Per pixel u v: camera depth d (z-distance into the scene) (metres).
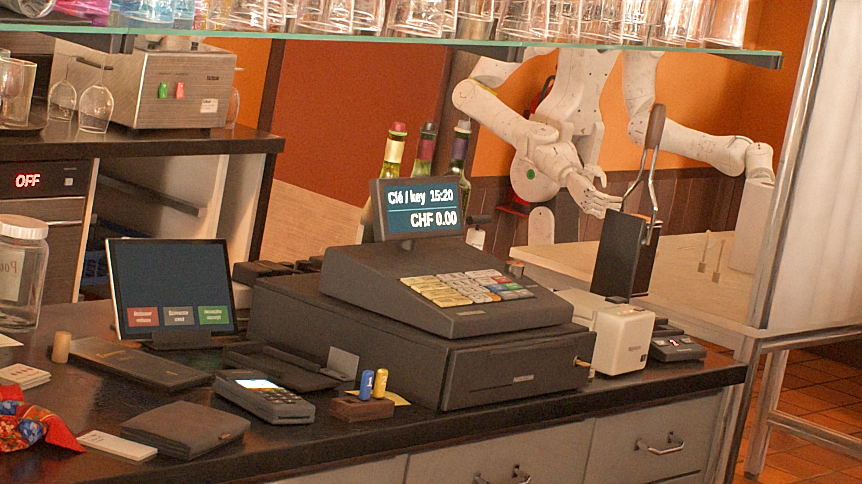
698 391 4.370
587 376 4.064
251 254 6.132
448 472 3.830
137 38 5.850
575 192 6.155
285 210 8.259
